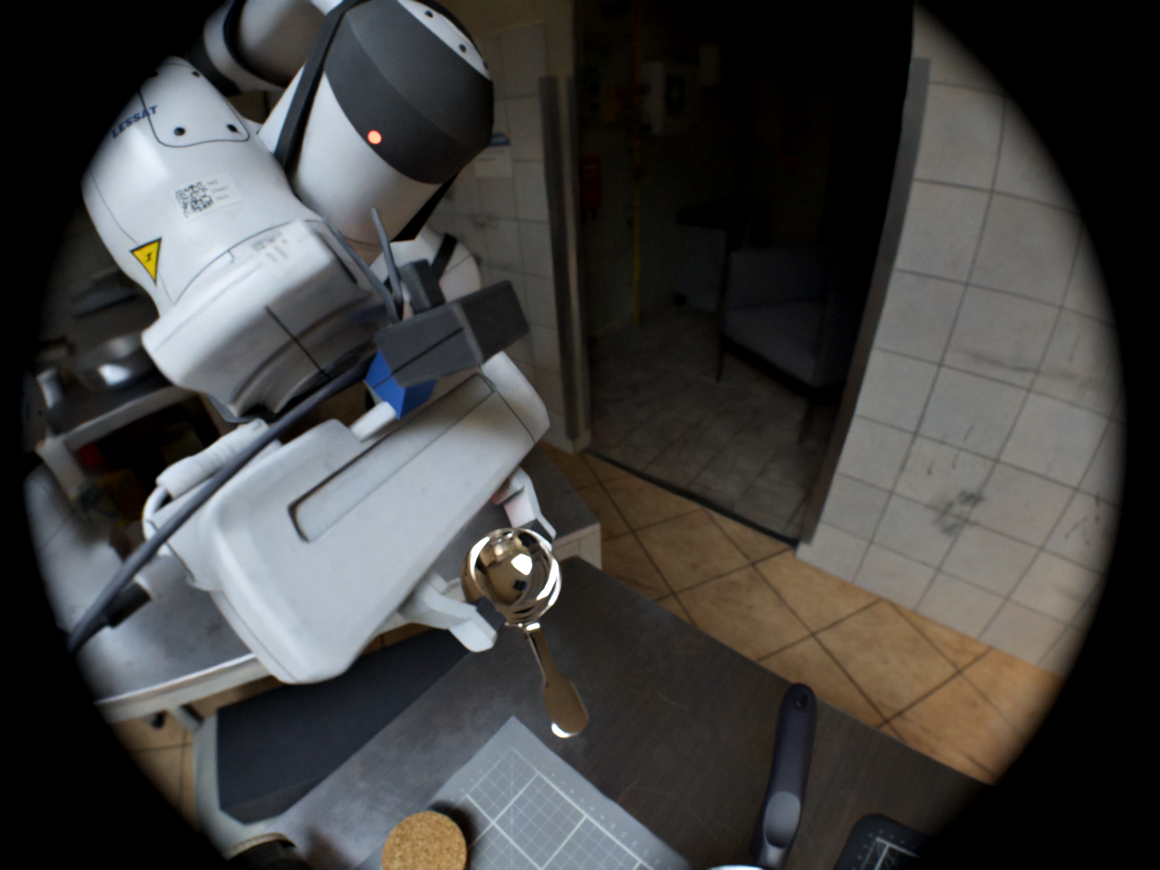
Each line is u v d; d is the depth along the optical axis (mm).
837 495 1408
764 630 1400
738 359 2903
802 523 1752
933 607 1345
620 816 333
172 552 138
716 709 400
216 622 583
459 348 164
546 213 1638
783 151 3715
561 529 701
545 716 404
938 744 1060
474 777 361
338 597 159
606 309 3186
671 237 3508
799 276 2320
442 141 226
